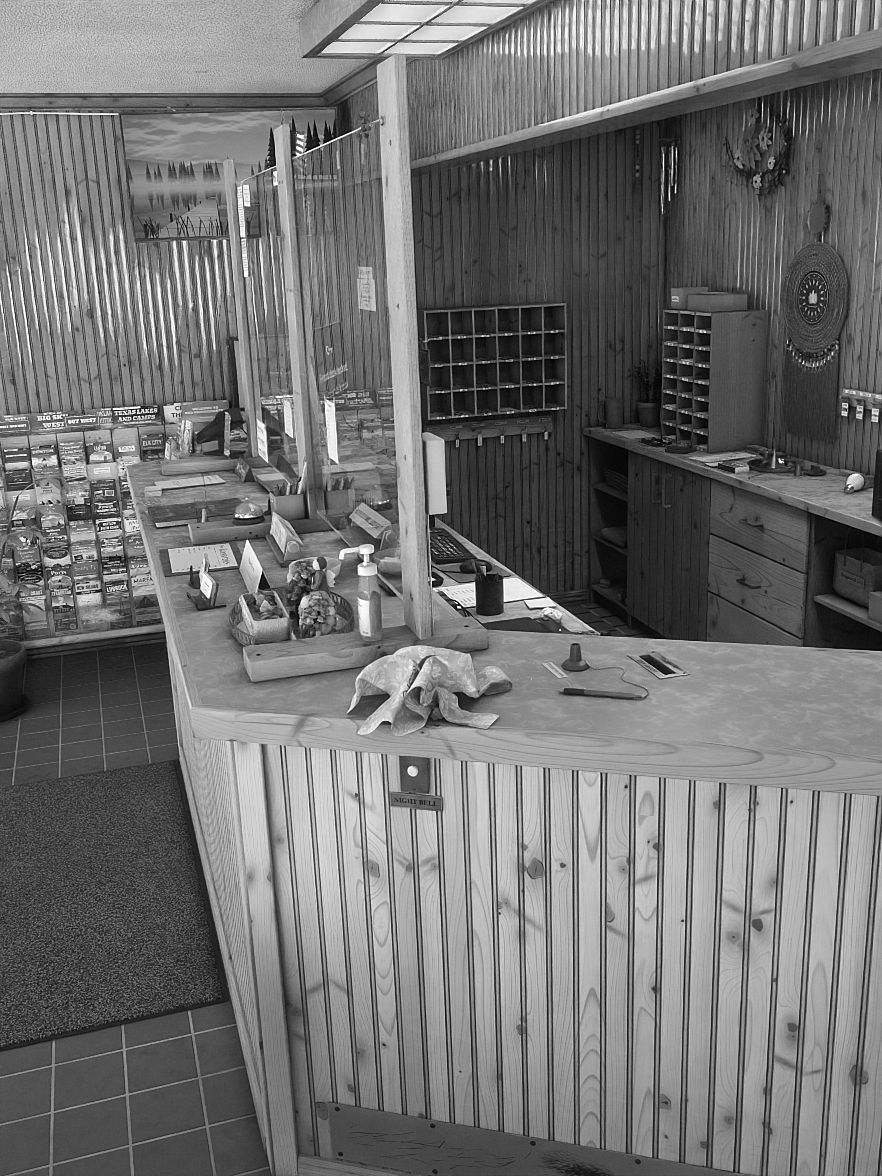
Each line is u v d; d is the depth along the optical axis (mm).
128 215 4990
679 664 1976
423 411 5262
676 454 4825
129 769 4139
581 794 1884
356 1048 2164
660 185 5302
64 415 5107
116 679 5048
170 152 4703
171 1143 2403
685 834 1855
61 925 3188
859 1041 1880
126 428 5167
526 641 2118
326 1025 2165
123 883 3389
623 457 5694
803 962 1867
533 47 2902
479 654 2060
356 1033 2151
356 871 2046
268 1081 2225
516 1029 2051
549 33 2798
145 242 5039
